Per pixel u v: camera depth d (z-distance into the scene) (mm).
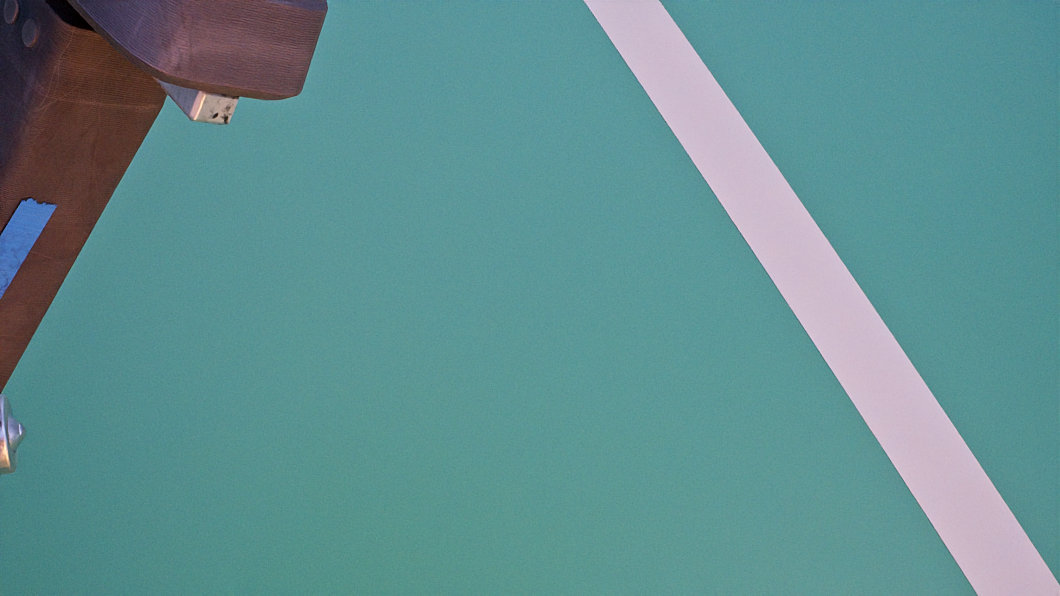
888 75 543
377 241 526
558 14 564
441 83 554
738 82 545
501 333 507
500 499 481
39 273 328
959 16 553
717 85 545
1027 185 519
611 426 490
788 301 505
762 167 529
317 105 553
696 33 556
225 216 535
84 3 278
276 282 522
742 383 493
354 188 536
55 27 295
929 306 501
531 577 469
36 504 491
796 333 500
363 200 534
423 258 522
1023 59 542
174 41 274
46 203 316
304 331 513
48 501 491
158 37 273
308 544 479
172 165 546
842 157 529
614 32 558
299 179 540
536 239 522
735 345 499
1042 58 542
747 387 493
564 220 525
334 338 511
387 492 485
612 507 478
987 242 510
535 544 474
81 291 526
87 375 511
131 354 513
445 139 543
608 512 477
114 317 520
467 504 481
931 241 512
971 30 549
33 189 311
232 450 495
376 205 533
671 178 529
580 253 519
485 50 559
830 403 488
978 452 477
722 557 468
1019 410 482
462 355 505
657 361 499
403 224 528
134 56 274
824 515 471
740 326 502
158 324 518
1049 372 487
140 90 314
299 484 488
